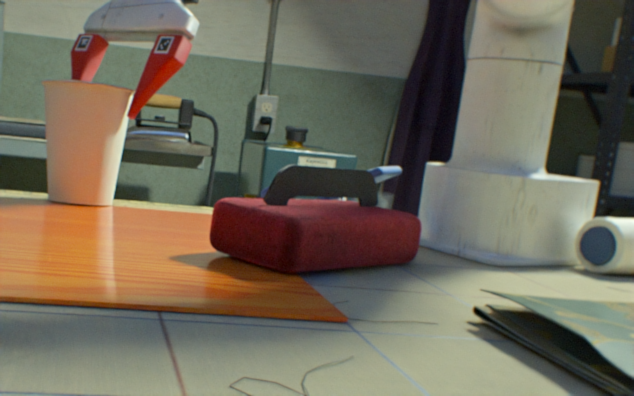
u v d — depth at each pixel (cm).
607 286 60.4
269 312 39.8
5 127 181.6
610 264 64.9
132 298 39.7
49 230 56.8
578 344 38.5
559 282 59.8
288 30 240.9
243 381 30.2
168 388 28.6
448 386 32.3
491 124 67.3
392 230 56.6
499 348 39.1
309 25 241.6
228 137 244.0
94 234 57.1
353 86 247.0
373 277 53.8
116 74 235.6
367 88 247.8
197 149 195.0
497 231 66.0
